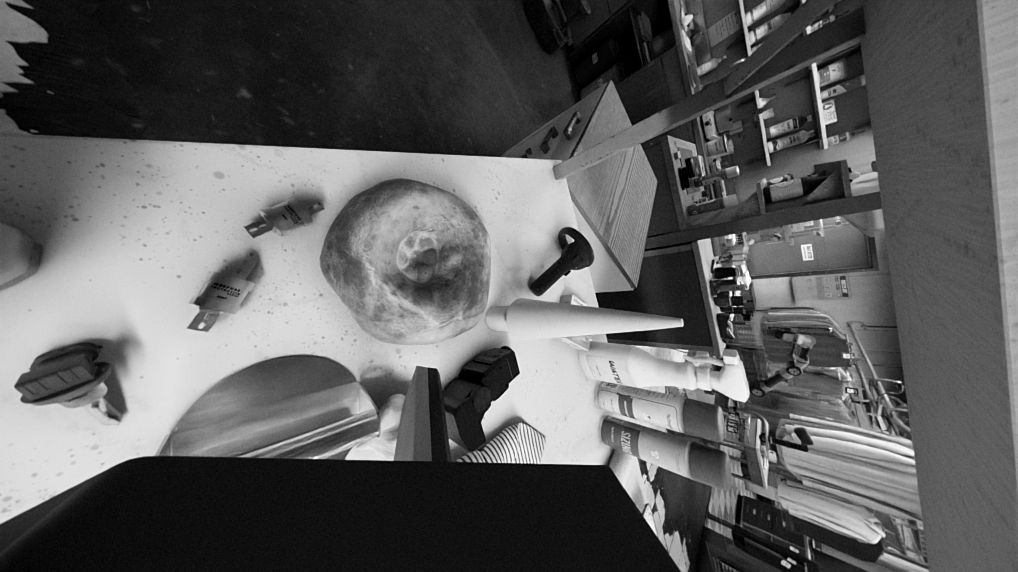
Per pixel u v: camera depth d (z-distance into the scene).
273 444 0.201
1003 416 0.179
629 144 0.483
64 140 0.191
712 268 1.675
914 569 5.005
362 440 0.233
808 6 0.240
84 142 0.196
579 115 1.092
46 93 0.670
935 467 0.303
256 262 0.252
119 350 0.196
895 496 1.824
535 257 0.530
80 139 0.195
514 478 0.055
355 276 0.266
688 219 1.592
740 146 2.254
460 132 1.552
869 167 1.838
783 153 2.096
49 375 0.159
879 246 4.277
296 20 1.055
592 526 0.052
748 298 5.116
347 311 0.298
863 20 0.289
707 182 1.727
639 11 2.180
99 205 0.198
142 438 0.199
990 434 0.196
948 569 0.315
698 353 1.819
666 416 0.502
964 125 0.169
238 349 0.238
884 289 4.359
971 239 0.181
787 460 2.186
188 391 0.216
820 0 0.230
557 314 0.321
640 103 2.196
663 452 0.510
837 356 3.168
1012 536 0.190
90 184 0.196
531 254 0.523
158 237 0.214
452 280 0.363
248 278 0.247
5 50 0.637
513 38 2.002
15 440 0.167
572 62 2.602
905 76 0.227
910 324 0.304
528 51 2.115
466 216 0.377
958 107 0.172
